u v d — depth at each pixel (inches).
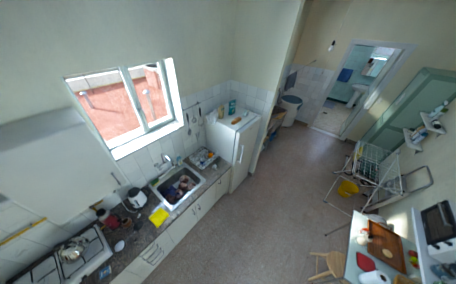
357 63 196.84
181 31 51.05
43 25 29.59
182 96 63.90
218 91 81.11
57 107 36.30
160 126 69.66
